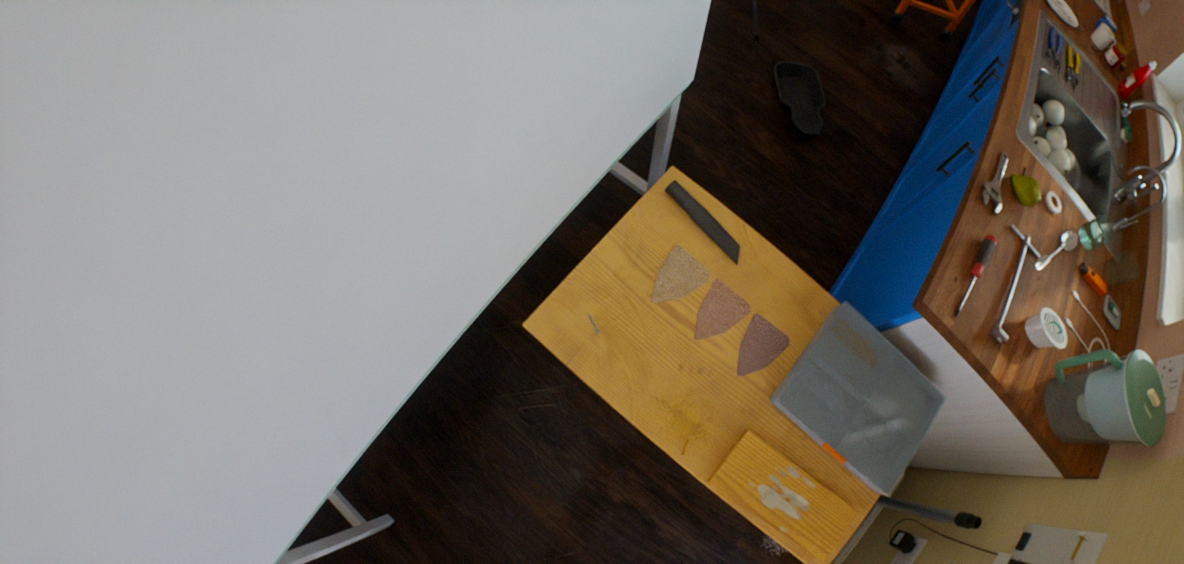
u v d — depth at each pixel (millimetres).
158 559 361
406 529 1458
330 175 359
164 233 235
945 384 837
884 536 1163
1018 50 923
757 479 795
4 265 115
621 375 874
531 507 1486
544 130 627
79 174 152
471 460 1533
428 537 1451
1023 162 812
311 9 240
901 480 1313
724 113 1896
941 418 943
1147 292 628
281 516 638
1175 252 569
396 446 1545
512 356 1634
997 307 719
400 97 372
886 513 1249
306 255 391
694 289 915
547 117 610
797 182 1802
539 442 1549
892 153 1843
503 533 1459
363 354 595
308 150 320
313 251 396
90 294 191
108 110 152
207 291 300
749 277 921
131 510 294
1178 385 412
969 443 905
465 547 1443
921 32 2079
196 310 297
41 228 137
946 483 1075
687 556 1425
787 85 1939
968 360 720
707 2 761
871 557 1137
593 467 1523
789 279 918
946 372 806
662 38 723
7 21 63
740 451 811
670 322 899
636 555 1431
